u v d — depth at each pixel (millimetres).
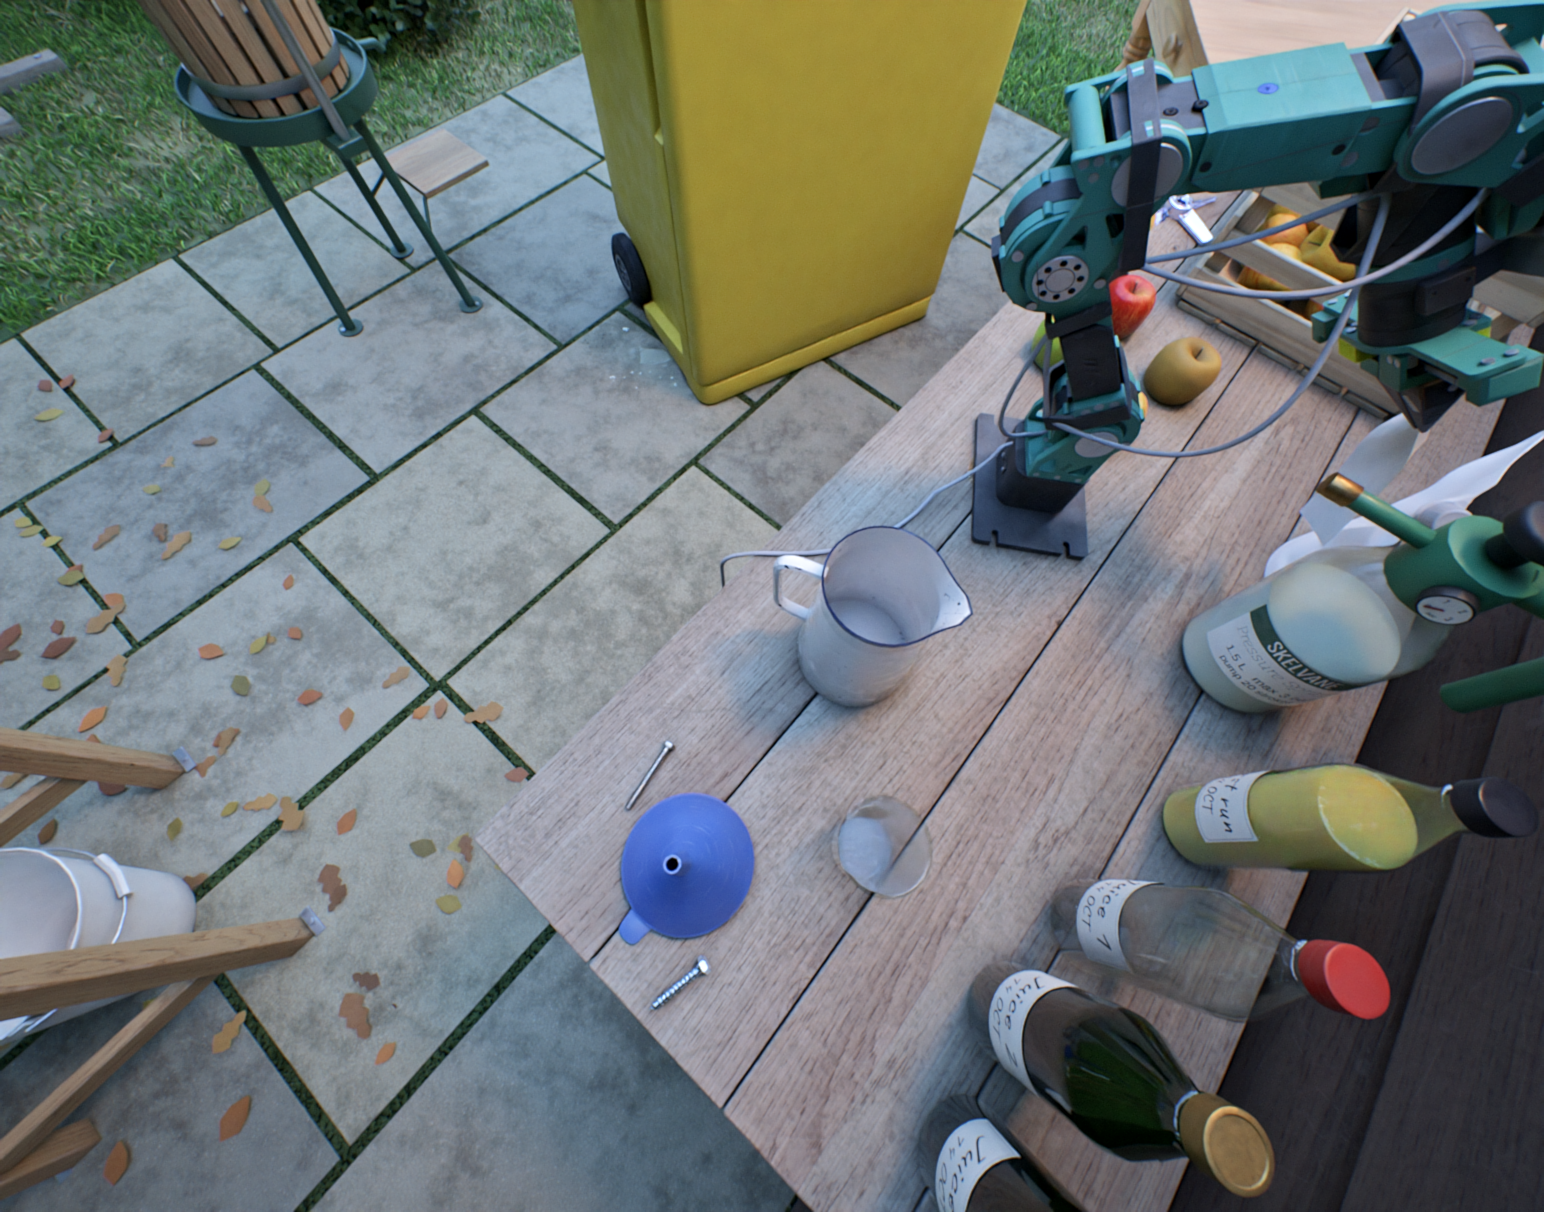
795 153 1230
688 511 1594
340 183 2045
